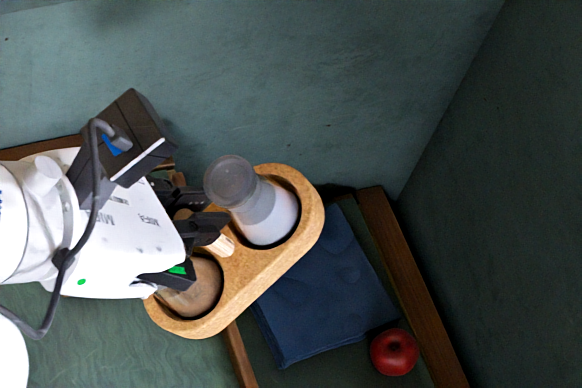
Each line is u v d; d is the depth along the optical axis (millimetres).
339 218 1514
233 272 825
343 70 1307
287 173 817
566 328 1275
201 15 1144
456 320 1563
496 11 1268
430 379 1431
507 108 1301
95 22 1112
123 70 1200
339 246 1495
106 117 612
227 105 1316
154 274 681
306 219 803
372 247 1526
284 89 1314
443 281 1578
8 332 530
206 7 1133
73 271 633
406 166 1582
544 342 1332
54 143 1283
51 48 1134
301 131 1416
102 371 1148
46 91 1200
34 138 1279
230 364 1151
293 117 1379
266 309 1450
